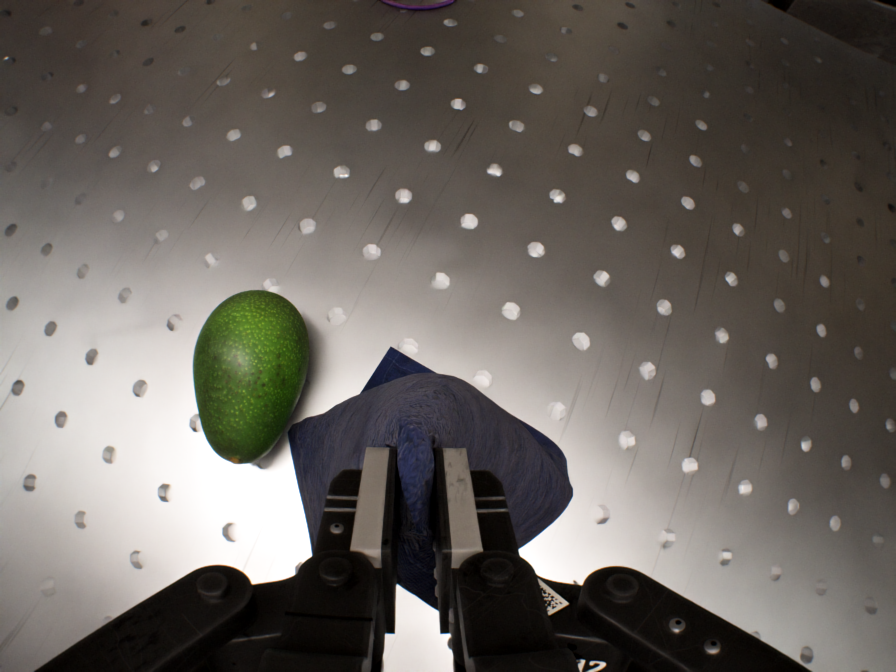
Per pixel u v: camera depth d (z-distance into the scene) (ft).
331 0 1.487
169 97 1.303
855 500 1.087
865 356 1.234
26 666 0.808
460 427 0.457
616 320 1.187
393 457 0.359
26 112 1.255
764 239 1.319
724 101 1.500
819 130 1.541
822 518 1.065
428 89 1.369
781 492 1.081
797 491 1.085
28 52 1.337
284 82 1.342
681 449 1.099
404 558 0.374
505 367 1.126
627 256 1.246
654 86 1.474
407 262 1.186
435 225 1.224
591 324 1.177
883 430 1.162
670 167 1.361
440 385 0.480
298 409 1.055
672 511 1.050
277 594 0.242
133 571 0.897
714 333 1.202
